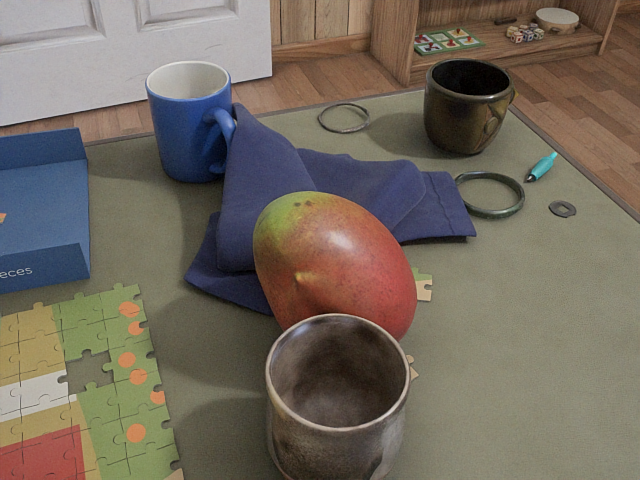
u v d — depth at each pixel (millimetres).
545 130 2102
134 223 574
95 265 531
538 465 403
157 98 560
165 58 2113
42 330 475
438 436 417
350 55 2497
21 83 1968
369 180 550
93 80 2058
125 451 402
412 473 397
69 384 441
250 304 494
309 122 713
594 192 625
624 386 450
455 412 431
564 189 628
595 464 404
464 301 510
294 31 2371
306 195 406
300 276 384
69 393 436
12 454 398
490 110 622
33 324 479
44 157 630
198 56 2158
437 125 644
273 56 2394
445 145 656
